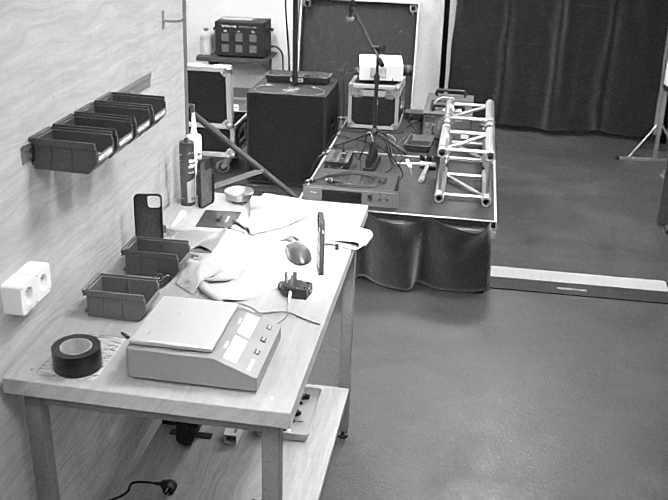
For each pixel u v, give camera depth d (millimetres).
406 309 4345
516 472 3159
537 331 4168
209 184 2988
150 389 1922
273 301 2339
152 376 1942
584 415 3512
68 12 2155
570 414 3517
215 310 2070
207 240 2641
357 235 2766
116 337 2121
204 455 2838
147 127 2314
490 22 7168
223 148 6121
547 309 4386
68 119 2190
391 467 3172
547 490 3066
